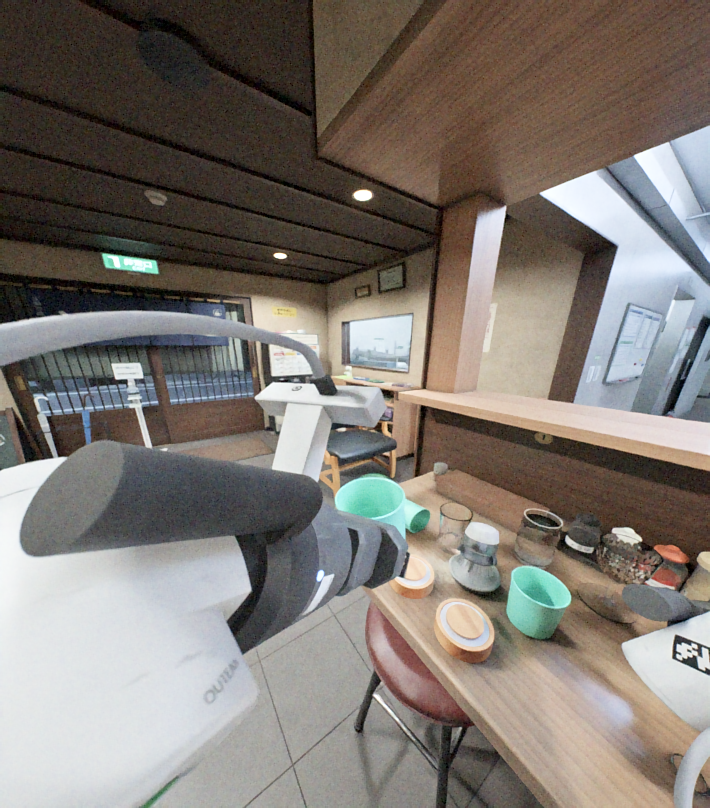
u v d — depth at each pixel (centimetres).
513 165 61.8
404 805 66.3
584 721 32.3
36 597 6.4
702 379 375.7
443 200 76.8
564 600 41.2
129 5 64.5
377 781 69.9
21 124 99.7
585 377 157.4
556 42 36.7
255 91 84.2
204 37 71.1
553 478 70.0
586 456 63.4
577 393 157.5
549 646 40.4
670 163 138.3
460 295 82.4
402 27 37.6
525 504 68.0
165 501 7.0
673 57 38.5
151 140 105.2
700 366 338.2
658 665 23.9
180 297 261.2
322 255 244.0
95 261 230.5
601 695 34.8
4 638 5.8
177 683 5.9
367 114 48.3
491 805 66.4
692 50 37.6
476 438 86.1
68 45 73.2
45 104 89.8
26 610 6.2
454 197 75.2
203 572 8.9
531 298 164.7
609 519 62.1
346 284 313.7
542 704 33.9
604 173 105.0
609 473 60.5
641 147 56.0
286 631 106.4
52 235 202.1
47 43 72.8
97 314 5.8
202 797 67.3
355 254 240.8
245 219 174.5
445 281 85.6
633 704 33.9
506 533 64.7
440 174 65.2
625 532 52.3
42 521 6.5
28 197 147.4
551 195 90.1
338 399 16.9
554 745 30.4
